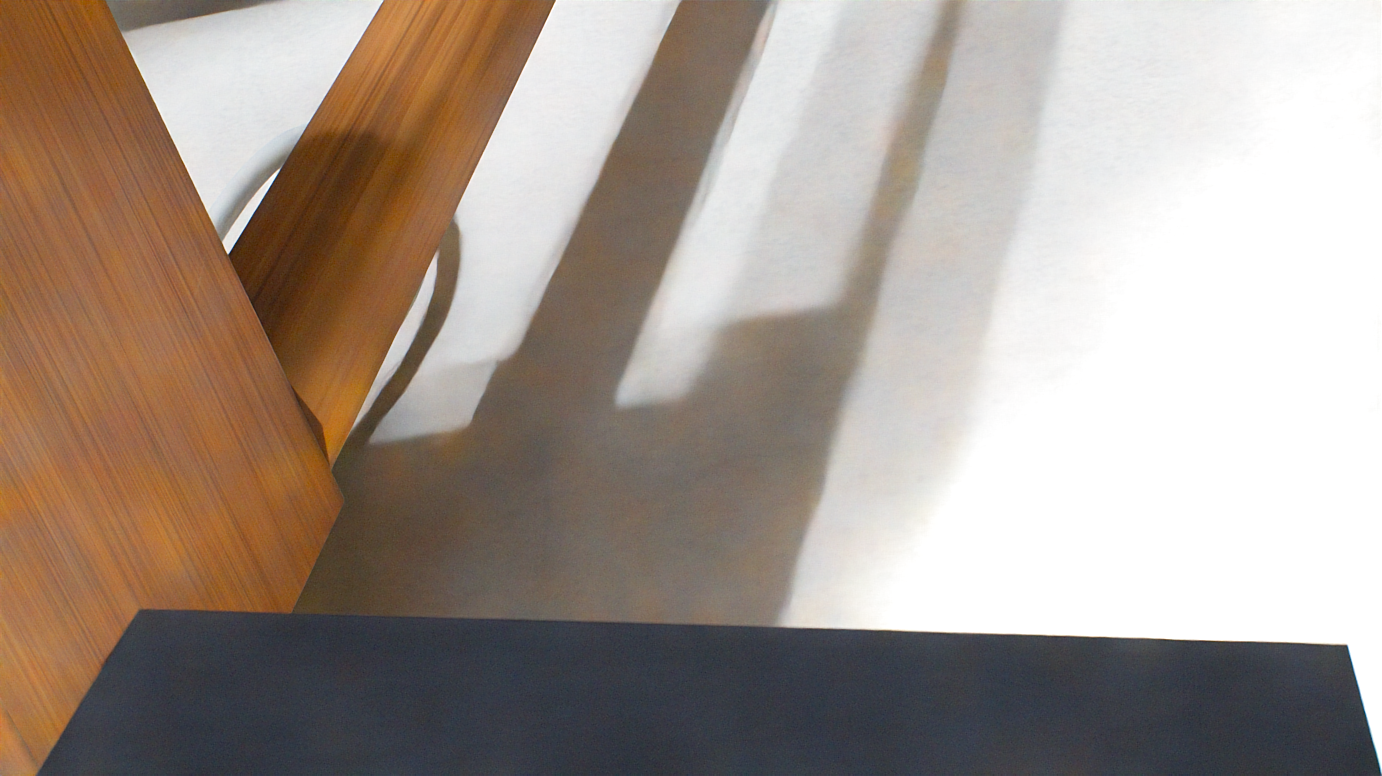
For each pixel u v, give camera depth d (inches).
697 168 25.50
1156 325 21.42
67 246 17.38
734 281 23.89
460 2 22.85
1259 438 20.02
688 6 27.92
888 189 24.15
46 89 17.39
